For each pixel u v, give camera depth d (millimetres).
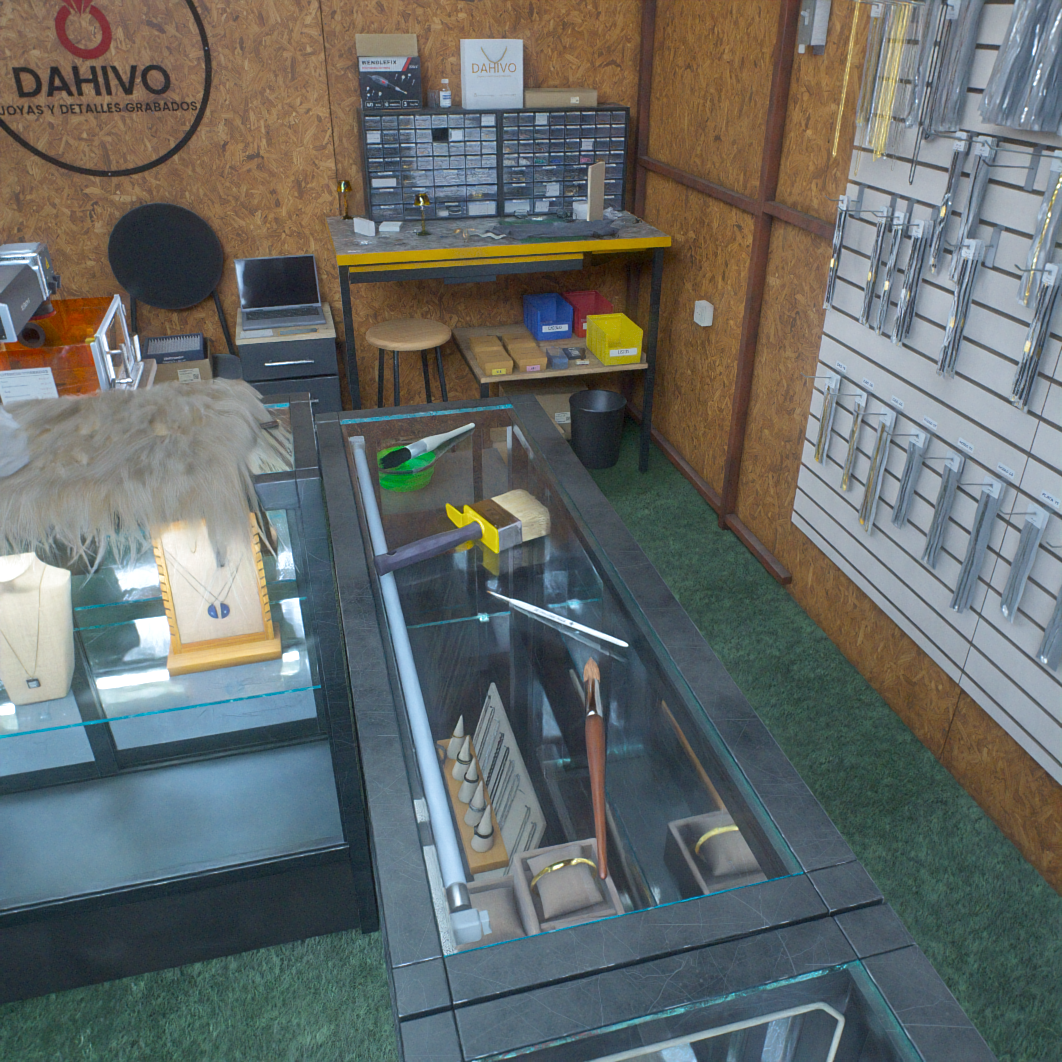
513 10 3271
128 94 3090
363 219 3183
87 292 3365
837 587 2644
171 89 3118
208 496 1263
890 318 2187
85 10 2947
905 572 2255
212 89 3150
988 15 1768
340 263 2940
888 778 2232
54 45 2971
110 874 1654
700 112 3111
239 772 1877
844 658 2638
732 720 809
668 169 3341
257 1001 1719
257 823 1761
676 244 3444
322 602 1432
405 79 3183
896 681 2417
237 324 3344
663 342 3690
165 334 3510
